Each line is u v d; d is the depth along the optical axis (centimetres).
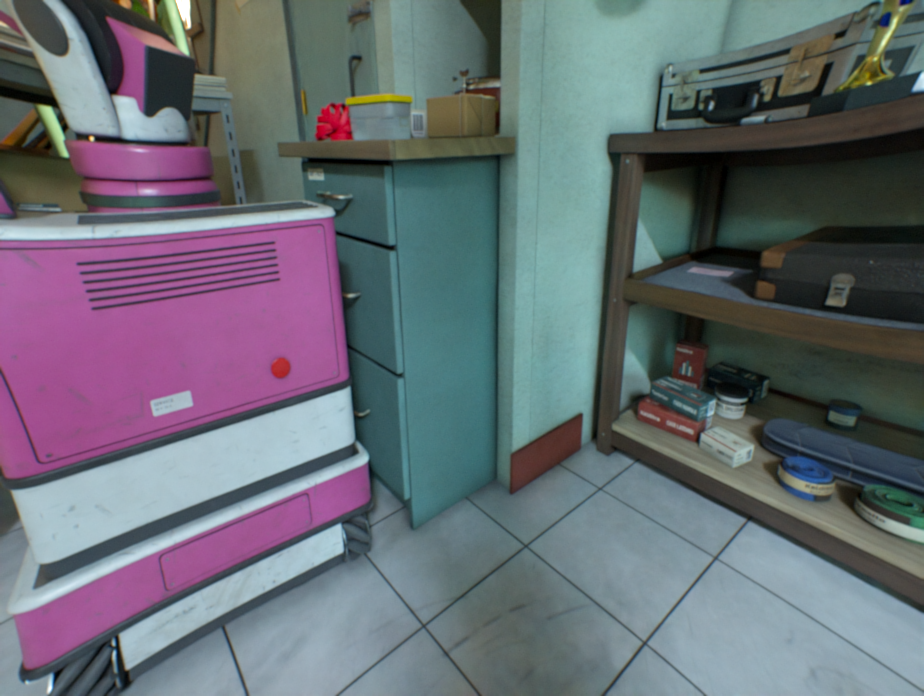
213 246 76.4
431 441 117.7
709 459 126.2
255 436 88.1
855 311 100.5
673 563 109.8
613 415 142.6
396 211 96.7
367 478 104.2
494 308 121.6
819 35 107.2
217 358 80.8
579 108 115.2
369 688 86.5
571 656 90.8
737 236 156.6
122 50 87.4
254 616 100.2
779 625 97.6
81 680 83.5
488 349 123.6
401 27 132.5
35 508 73.4
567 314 130.9
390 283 100.4
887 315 97.8
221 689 88.2
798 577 107.5
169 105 93.4
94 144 87.8
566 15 105.7
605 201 130.5
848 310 101.1
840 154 132.6
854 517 108.8
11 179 189.3
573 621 97.2
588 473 139.4
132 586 81.7
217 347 80.3
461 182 105.7
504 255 115.5
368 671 89.2
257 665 91.2
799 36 109.2
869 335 93.8
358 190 102.5
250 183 244.7
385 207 95.7
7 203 69.7
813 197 140.8
